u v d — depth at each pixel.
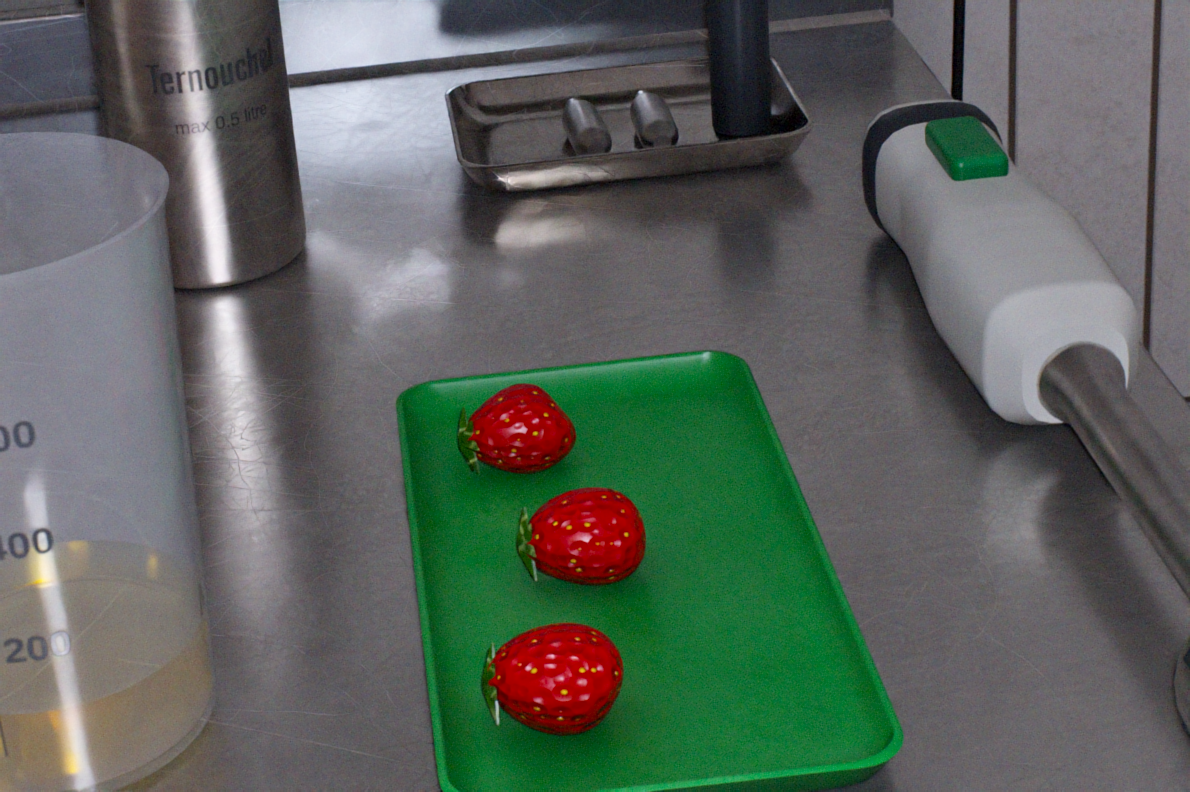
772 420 0.852
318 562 0.792
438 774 0.661
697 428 0.843
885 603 0.741
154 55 0.952
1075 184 1.308
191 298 0.990
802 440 0.837
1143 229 1.322
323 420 0.882
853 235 0.988
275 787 0.684
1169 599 0.730
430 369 0.912
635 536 0.750
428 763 0.688
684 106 1.126
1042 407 0.809
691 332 0.920
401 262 1.004
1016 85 1.284
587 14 1.214
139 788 0.690
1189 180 1.312
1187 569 0.685
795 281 0.953
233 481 0.847
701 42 1.216
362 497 0.828
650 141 1.067
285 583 0.782
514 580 0.764
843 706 0.687
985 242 0.843
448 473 0.830
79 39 1.202
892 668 0.710
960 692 0.696
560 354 0.914
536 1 1.209
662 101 1.095
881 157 0.954
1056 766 0.662
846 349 0.896
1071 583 0.742
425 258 1.005
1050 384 0.792
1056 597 0.736
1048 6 1.267
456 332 0.939
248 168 0.978
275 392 0.906
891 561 0.762
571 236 1.012
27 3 1.230
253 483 0.844
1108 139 1.299
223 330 0.960
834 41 1.199
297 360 0.929
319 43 1.211
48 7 1.206
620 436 0.843
